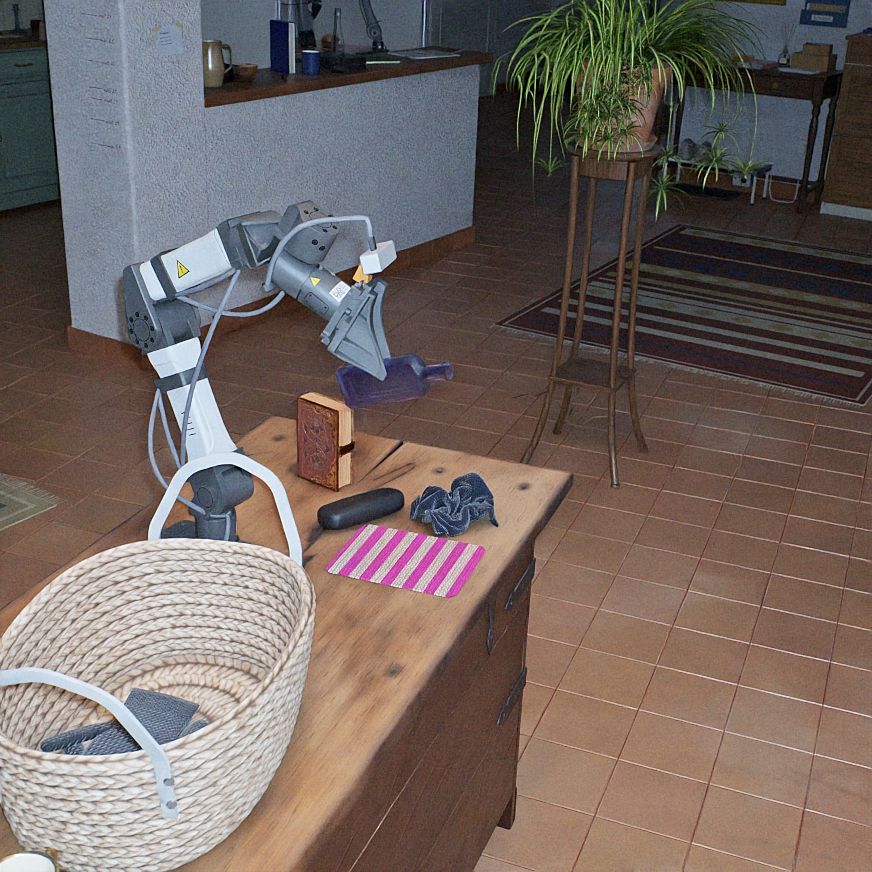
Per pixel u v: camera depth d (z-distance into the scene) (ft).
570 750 9.151
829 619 10.980
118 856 4.214
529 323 18.163
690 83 25.594
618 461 13.870
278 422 7.986
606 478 13.452
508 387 15.810
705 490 13.275
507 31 38.250
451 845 6.977
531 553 7.512
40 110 22.608
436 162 20.653
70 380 15.427
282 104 17.091
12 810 4.255
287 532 5.283
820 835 8.433
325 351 16.756
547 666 10.132
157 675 5.347
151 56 14.657
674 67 11.757
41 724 4.811
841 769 9.085
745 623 10.860
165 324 5.991
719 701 9.788
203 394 6.117
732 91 25.188
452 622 5.891
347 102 18.275
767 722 9.565
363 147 18.872
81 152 15.203
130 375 15.665
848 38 24.003
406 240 20.486
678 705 9.717
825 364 17.042
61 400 14.832
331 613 5.926
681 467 13.791
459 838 7.117
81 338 16.264
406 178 20.037
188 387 6.066
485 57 20.802
